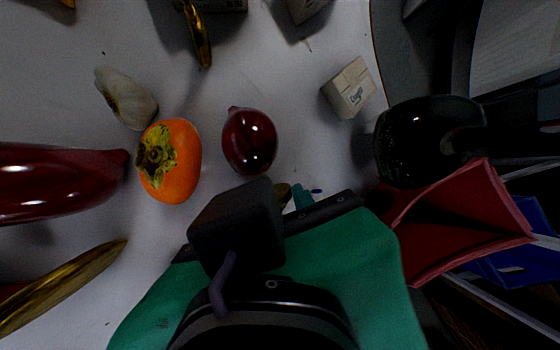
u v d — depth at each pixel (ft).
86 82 0.508
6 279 0.549
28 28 0.491
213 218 0.167
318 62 0.654
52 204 0.408
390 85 3.572
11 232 0.534
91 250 0.489
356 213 0.197
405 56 3.548
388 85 3.560
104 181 0.450
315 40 0.638
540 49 3.241
